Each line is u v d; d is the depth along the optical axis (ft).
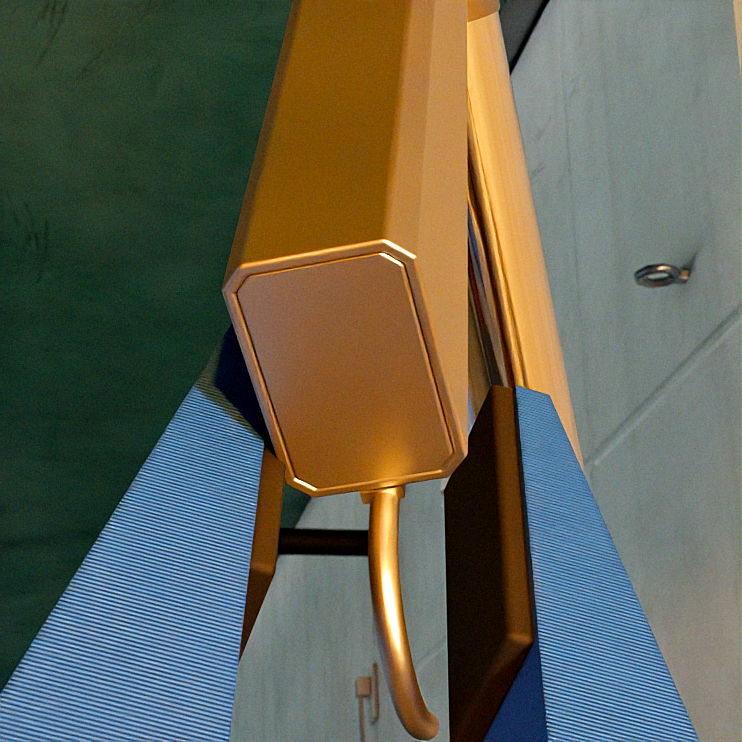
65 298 8.877
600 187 5.629
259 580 0.407
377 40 0.503
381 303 0.413
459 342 0.456
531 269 0.734
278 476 0.435
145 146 7.374
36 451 11.191
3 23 6.453
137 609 0.377
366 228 0.410
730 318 4.525
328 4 0.536
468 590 0.461
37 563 13.847
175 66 6.769
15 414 10.515
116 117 7.135
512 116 0.723
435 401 0.427
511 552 0.440
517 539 0.445
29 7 6.357
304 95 0.483
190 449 0.429
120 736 0.347
